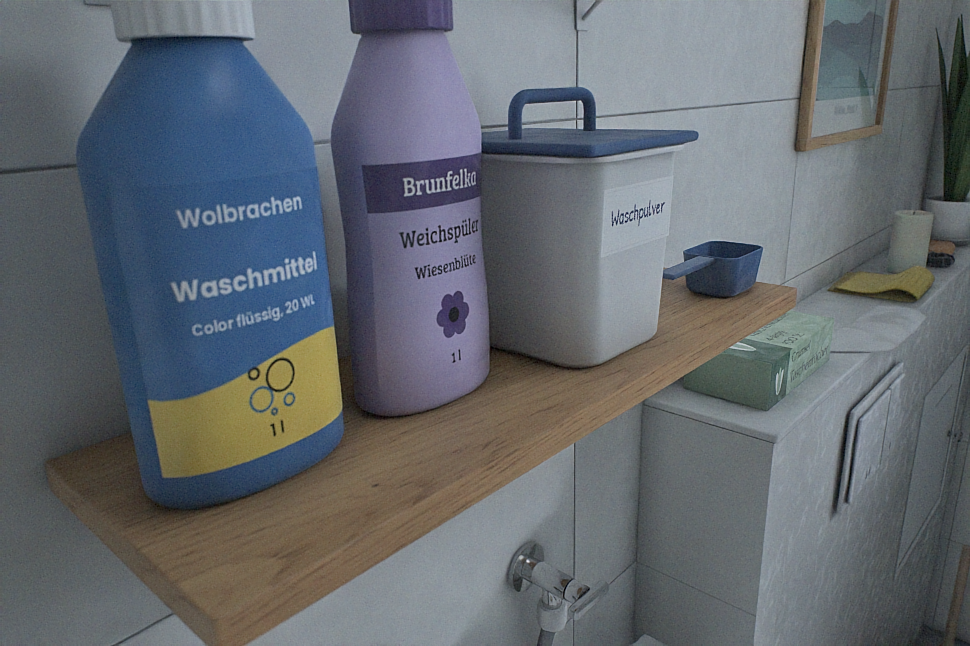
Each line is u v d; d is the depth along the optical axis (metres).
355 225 0.413
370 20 0.392
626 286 0.516
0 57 0.361
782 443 0.840
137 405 0.336
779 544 0.907
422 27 0.392
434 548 0.680
